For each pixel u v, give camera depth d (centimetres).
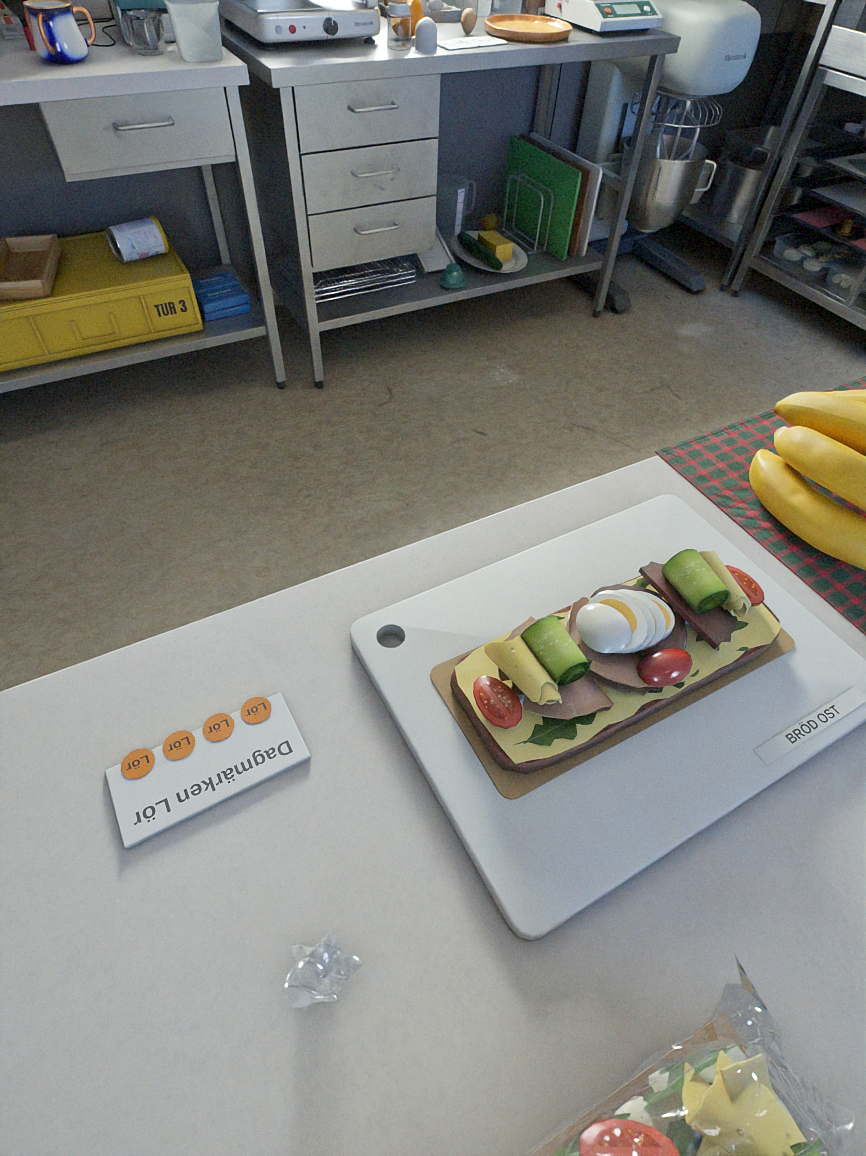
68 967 30.8
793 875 34.8
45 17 138.0
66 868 33.7
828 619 46.5
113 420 206.0
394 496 187.7
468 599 44.9
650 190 242.1
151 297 187.8
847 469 47.3
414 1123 27.6
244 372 226.6
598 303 256.7
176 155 159.6
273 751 37.9
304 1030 29.5
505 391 225.1
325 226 184.0
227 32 173.4
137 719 39.3
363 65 159.0
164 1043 29.0
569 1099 28.3
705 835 36.0
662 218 250.9
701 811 35.7
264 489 187.6
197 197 218.9
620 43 185.8
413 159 182.7
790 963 32.1
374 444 203.1
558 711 36.7
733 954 32.2
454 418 213.6
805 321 266.6
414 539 176.7
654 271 292.1
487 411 216.9
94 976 30.6
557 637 37.1
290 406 214.5
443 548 49.6
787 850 35.7
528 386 227.6
